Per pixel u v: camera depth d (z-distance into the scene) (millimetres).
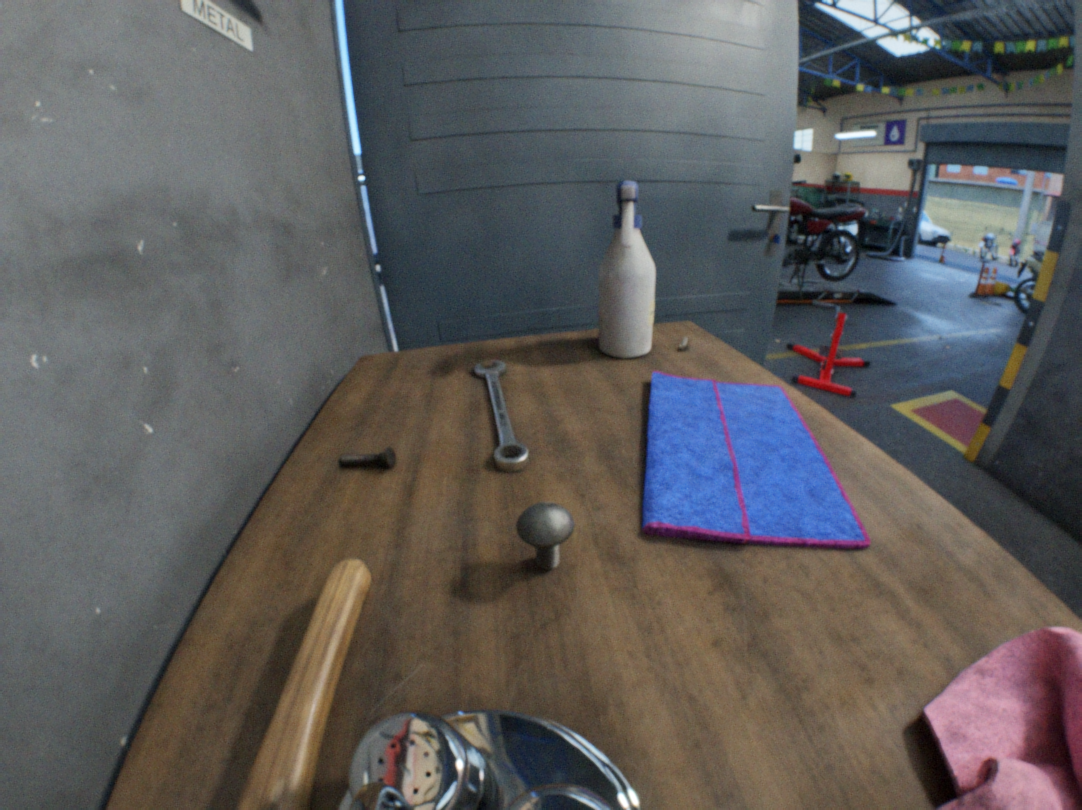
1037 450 931
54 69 107
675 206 839
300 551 227
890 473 245
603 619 180
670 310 962
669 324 591
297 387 427
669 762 115
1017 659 90
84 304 157
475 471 299
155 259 216
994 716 79
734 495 241
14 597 91
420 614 188
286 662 157
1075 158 617
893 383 1941
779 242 889
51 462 129
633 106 721
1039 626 110
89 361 160
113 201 173
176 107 218
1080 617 526
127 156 179
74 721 95
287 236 422
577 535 234
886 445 1445
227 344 302
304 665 128
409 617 186
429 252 801
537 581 205
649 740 125
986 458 1164
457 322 884
